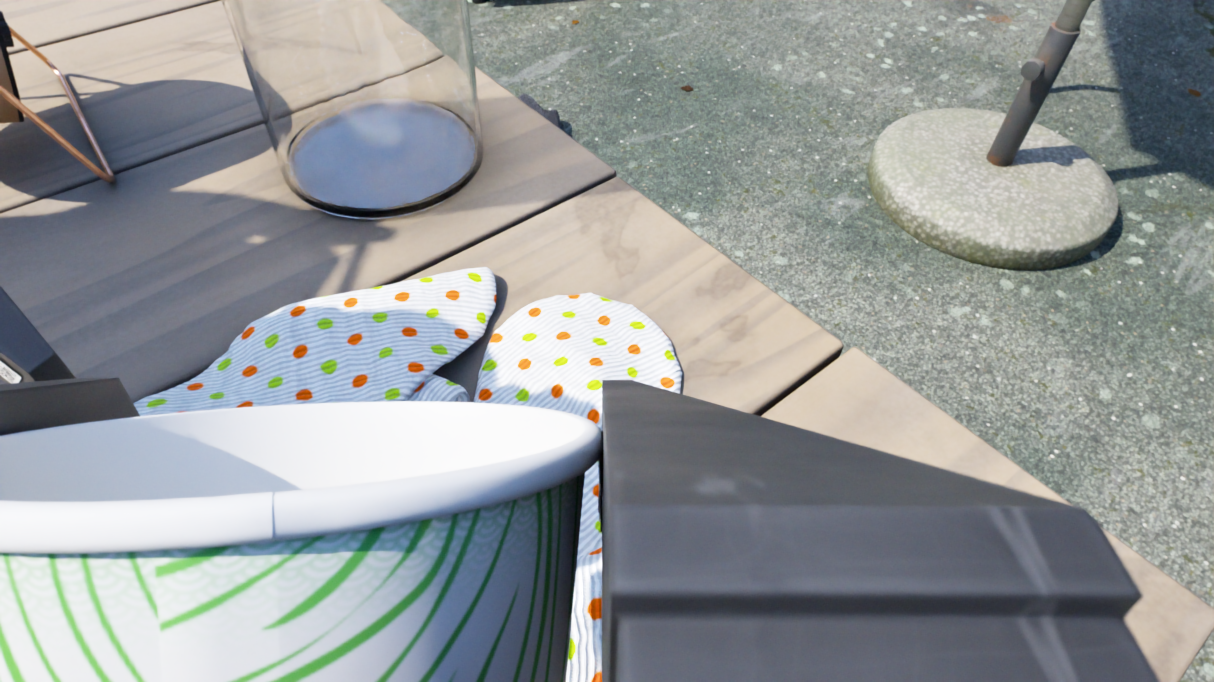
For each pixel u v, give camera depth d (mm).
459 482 70
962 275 1448
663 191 1586
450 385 282
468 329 308
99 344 305
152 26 474
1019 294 1419
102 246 342
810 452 57
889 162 1564
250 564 63
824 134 1747
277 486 131
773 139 1726
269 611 64
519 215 368
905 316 1371
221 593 63
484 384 295
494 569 76
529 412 124
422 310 307
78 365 298
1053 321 1376
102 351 303
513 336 310
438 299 313
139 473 118
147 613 62
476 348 311
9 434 101
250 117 414
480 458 130
